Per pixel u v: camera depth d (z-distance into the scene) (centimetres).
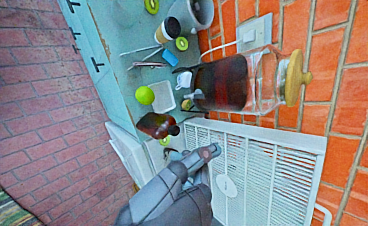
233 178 48.3
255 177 41.1
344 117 36.8
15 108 81.6
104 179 121.5
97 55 53.9
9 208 84.7
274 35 41.6
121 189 133.5
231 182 49.0
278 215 38.2
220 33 54.8
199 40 63.5
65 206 104.7
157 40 47.5
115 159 125.6
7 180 83.2
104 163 119.6
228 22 50.5
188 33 51.2
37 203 93.8
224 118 69.9
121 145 72.9
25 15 79.5
